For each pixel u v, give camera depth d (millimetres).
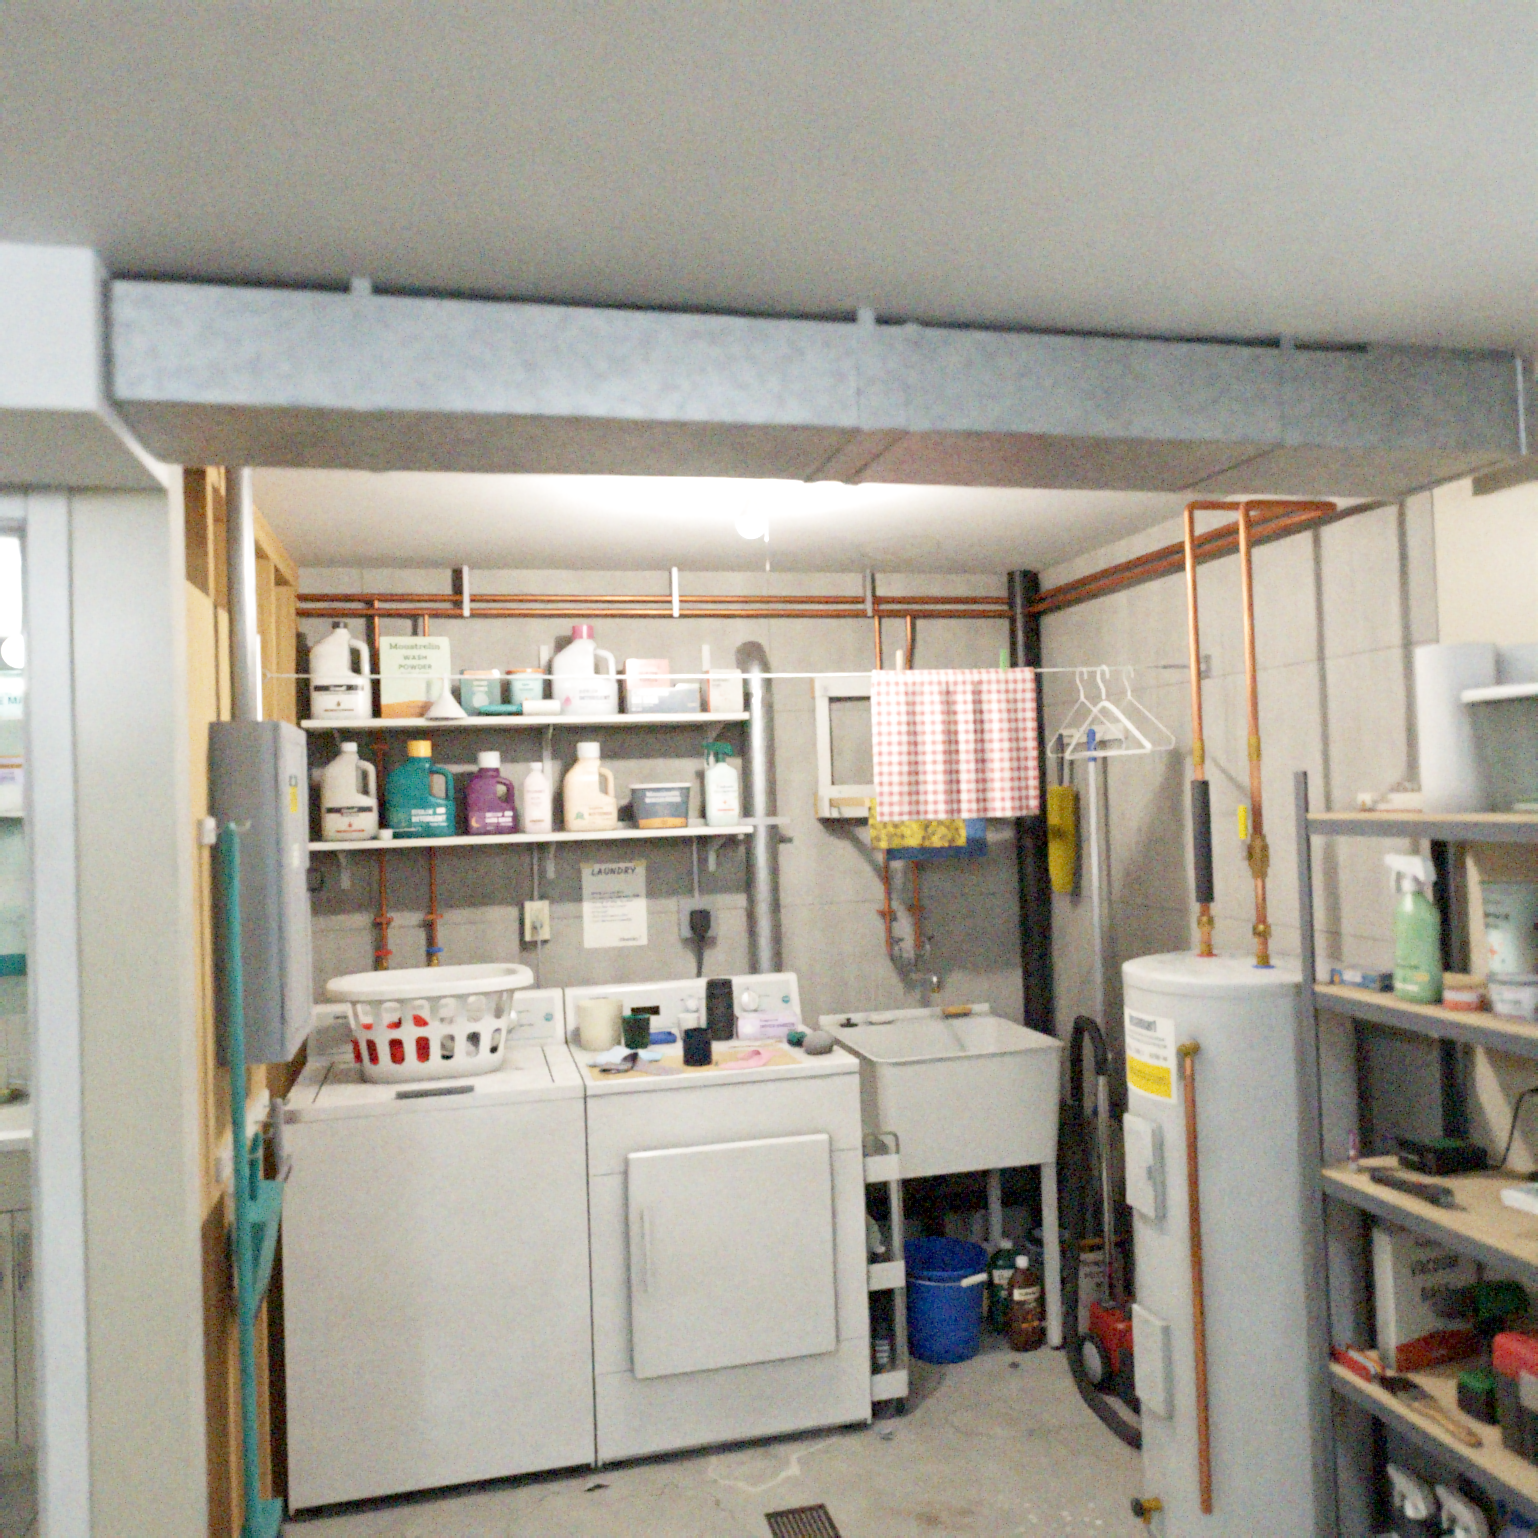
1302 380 1998
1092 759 3694
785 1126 3091
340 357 1653
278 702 3471
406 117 1279
